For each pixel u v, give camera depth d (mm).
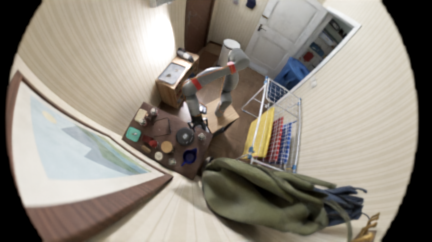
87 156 147
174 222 152
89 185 86
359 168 272
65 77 270
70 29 154
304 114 1074
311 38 1211
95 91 560
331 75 730
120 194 115
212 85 2118
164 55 1250
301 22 1083
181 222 162
